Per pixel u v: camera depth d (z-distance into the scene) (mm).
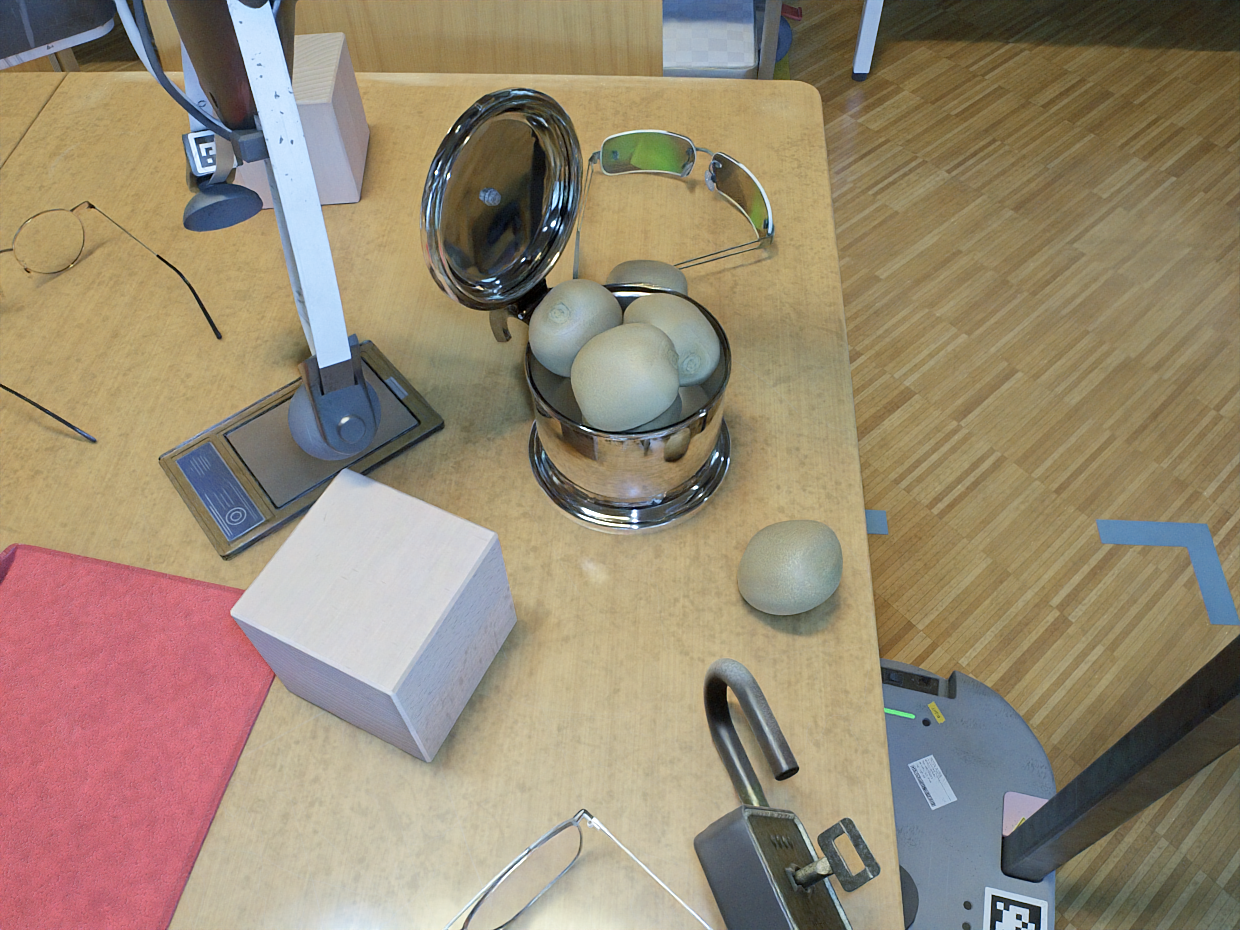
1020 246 1695
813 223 631
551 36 796
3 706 441
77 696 442
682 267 590
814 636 458
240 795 418
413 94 725
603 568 482
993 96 1962
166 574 481
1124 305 1606
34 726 435
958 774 992
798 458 519
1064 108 1936
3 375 566
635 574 479
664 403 418
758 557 443
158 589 476
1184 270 1654
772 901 333
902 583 1306
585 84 728
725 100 713
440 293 598
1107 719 1187
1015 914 912
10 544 496
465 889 394
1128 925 1047
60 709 439
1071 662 1233
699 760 424
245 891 394
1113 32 2103
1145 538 1338
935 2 2182
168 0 317
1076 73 2009
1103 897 1065
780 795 414
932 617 1275
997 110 1934
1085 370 1523
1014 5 2172
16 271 620
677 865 398
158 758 425
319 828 409
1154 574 1305
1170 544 1332
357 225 638
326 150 615
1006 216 1742
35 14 273
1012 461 1421
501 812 412
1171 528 1347
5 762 425
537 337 444
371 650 371
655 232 628
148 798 415
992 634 1258
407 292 600
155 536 497
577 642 458
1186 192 1777
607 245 621
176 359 570
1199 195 1771
